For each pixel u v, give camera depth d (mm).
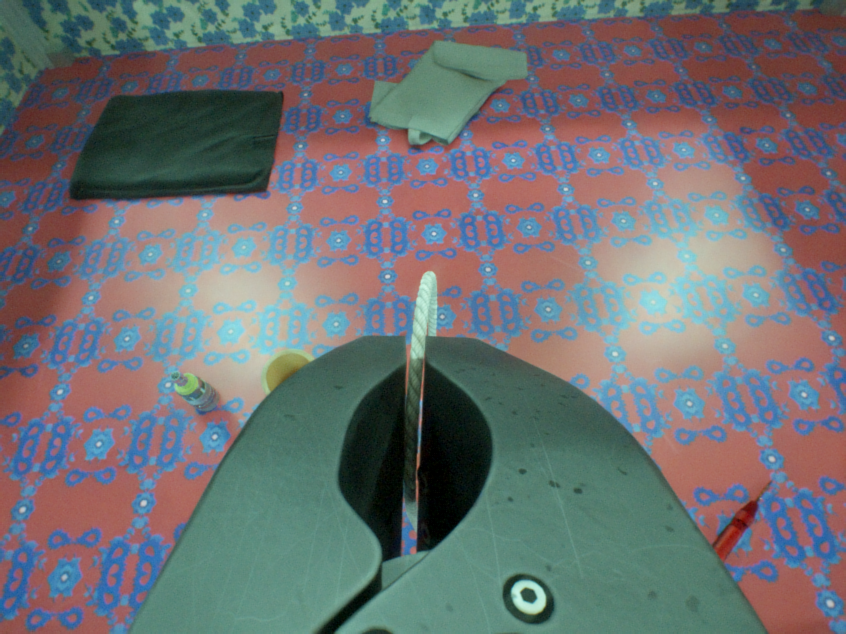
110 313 516
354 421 76
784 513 392
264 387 412
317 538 51
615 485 60
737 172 588
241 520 53
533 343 480
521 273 523
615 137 627
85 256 558
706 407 440
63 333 506
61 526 407
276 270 537
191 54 762
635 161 603
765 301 494
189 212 587
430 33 765
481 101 642
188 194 596
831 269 511
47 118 694
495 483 60
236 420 450
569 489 59
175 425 450
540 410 77
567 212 564
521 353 475
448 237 552
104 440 445
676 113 647
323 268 536
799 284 503
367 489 91
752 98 659
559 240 544
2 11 679
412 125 631
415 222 565
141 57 764
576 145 621
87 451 440
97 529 405
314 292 520
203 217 582
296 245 554
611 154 611
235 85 714
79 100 713
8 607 377
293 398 78
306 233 562
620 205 567
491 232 553
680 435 428
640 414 439
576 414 76
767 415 434
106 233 575
